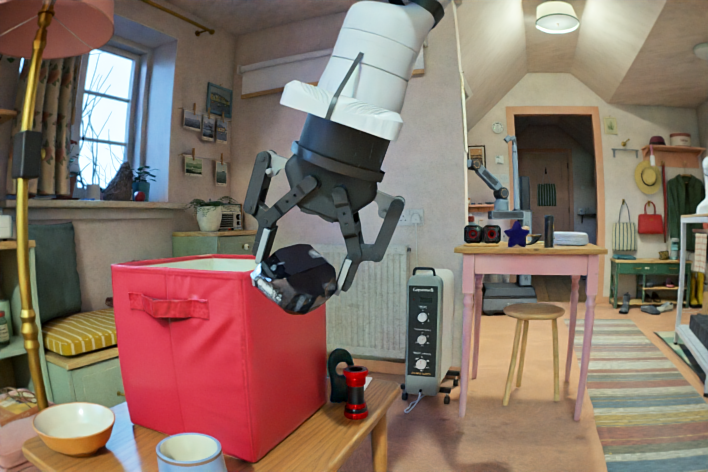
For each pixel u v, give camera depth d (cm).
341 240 260.1
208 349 58.8
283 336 66.3
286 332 67.2
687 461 111.0
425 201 240.5
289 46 267.1
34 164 68.9
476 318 232.9
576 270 166.4
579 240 180.0
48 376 130.1
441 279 195.5
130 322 64.1
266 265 40.0
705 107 340.9
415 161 241.3
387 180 247.9
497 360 266.0
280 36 269.3
